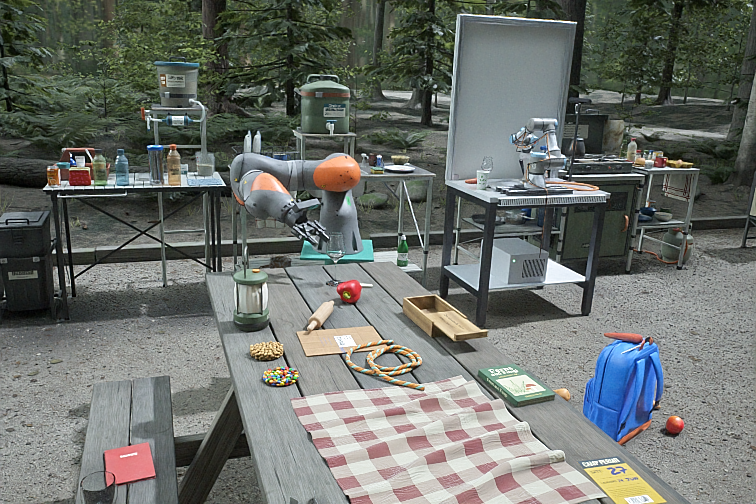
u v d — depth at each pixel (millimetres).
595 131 5189
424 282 4461
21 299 3741
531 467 1292
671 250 5443
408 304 2055
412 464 1276
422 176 4219
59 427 2712
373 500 1188
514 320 4076
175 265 4886
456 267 4328
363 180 4099
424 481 1248
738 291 4811
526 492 1228
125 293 4269
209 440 1934
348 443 1363
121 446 1849
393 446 1344
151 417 2004
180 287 4422
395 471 1269
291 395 1552
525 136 3989
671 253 5448
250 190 2521
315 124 4235
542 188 3774
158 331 3699
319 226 2407
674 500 1223
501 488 1236
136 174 4083
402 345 1855
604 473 1296
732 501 2411
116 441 1872
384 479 1248
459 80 4022
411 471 1260
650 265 5383
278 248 5269
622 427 2668
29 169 6987
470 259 5347
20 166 6997
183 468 2474
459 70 4008
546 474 1285
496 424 1459
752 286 4941
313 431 1384
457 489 1224
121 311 3966
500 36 4072
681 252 5252
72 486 2346
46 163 7028
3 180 7035
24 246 3655
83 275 4583
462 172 4259
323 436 1374
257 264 4418
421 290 2319
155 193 6306
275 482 1229
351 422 1432
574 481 1266
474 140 4221
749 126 8713
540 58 4208
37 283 3742
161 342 3550
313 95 4176
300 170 2782
